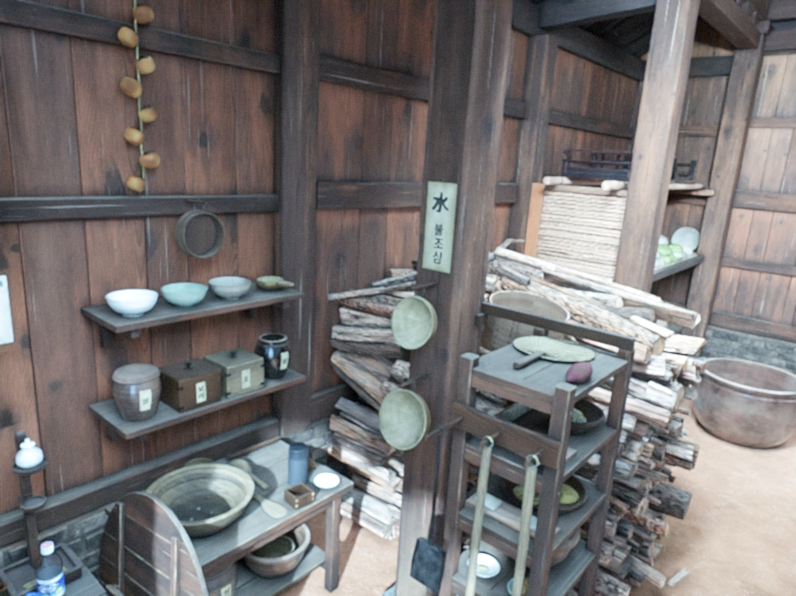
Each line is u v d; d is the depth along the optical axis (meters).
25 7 1.639
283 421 2.708
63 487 2.046
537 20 3.685
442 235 1.911
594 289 3.027
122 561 1.943
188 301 1.995
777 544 2.927
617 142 5.272
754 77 4.621
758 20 4.499
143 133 2.006
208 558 1.857
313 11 2.359
